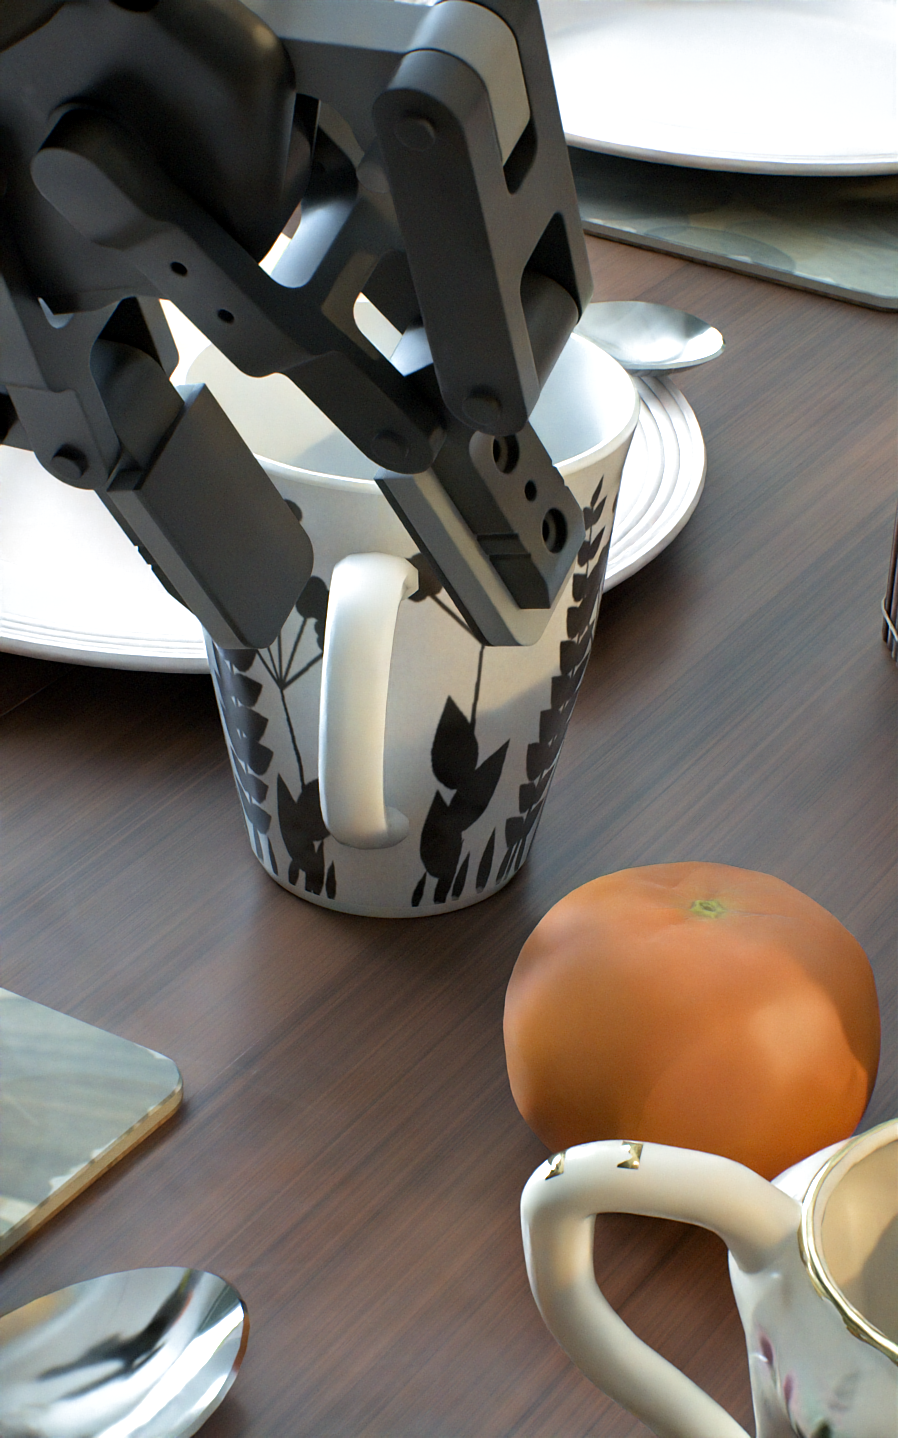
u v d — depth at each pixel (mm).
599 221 935
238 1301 509
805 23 1086
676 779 676
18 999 590
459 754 600
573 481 575
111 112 404
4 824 650
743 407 839
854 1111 539
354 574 556
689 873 553
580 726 694
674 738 691
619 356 810
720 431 826
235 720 613
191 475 478
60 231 428
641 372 794
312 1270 535
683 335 811
